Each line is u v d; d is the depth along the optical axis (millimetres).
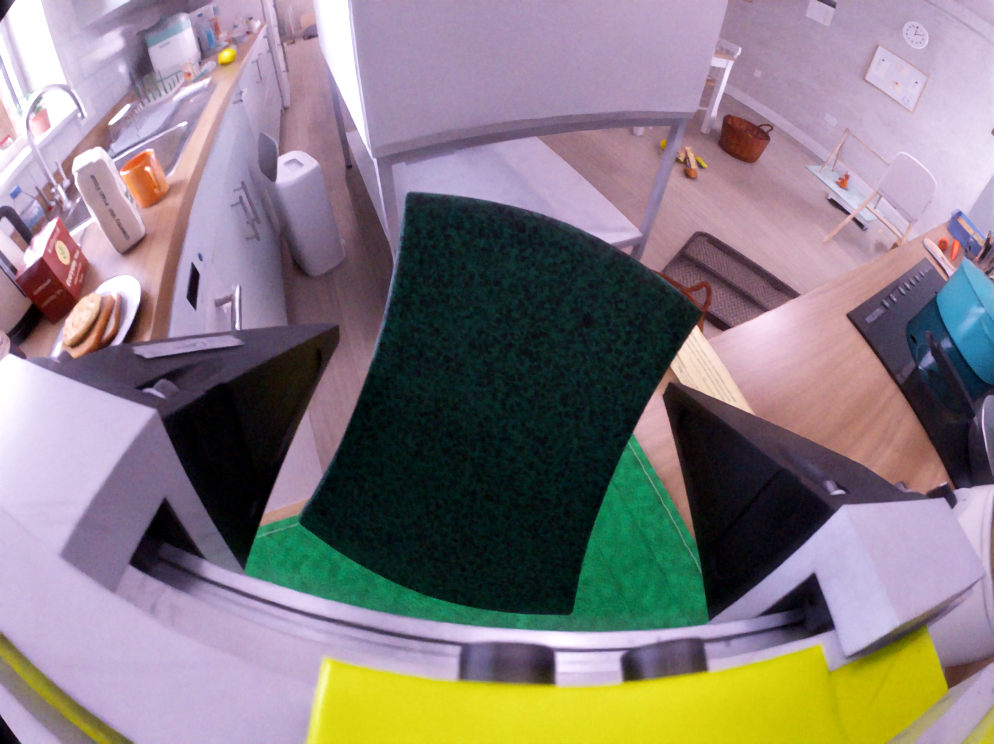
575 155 2338
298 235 1470
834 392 387
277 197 1318
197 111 831
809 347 421
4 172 404
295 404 79
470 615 262
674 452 344
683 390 99
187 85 1089
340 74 927
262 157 1257
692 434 91
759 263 1899
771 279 1796
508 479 84
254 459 60
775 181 2497
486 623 260
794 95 2946
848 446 348
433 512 84
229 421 52
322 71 3495
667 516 308
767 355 409
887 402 382
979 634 124
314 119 2662
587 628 259
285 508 299
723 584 64
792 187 2494
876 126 2268
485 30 678
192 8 1605
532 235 81
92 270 456
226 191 894
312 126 2582
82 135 711
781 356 410
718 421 80
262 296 1087
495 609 87
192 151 666
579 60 820
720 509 72
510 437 84
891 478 325
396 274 80
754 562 58
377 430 82
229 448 53
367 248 1782
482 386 83
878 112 2170
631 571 284
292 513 297
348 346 1485
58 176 601
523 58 769
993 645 107
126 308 396
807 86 2743
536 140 1973
